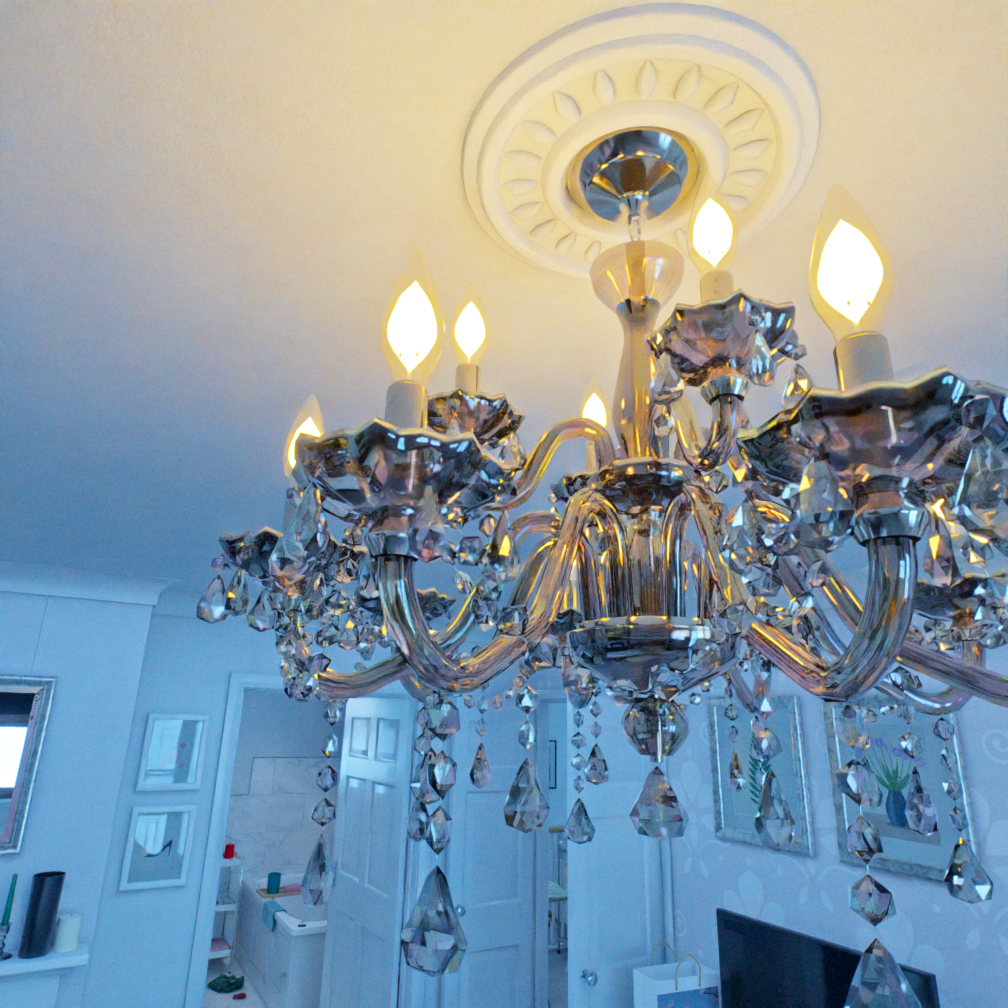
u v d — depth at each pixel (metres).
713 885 2.633
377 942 3.519
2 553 2.397
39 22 0.527
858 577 2.310
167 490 1.653
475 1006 3.269
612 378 1.052
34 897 2.295
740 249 0.758
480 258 0.785
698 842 2.729
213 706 3.094
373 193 0.691
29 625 2.569
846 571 2.298
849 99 0.573
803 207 0.694
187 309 0.901
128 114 0.607
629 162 0.613
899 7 0.499
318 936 4.477
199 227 0.747
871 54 0.534
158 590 2.805
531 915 3.531
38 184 0.691
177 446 1.373
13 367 1.069
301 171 0.665
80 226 0.750
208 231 0.753
